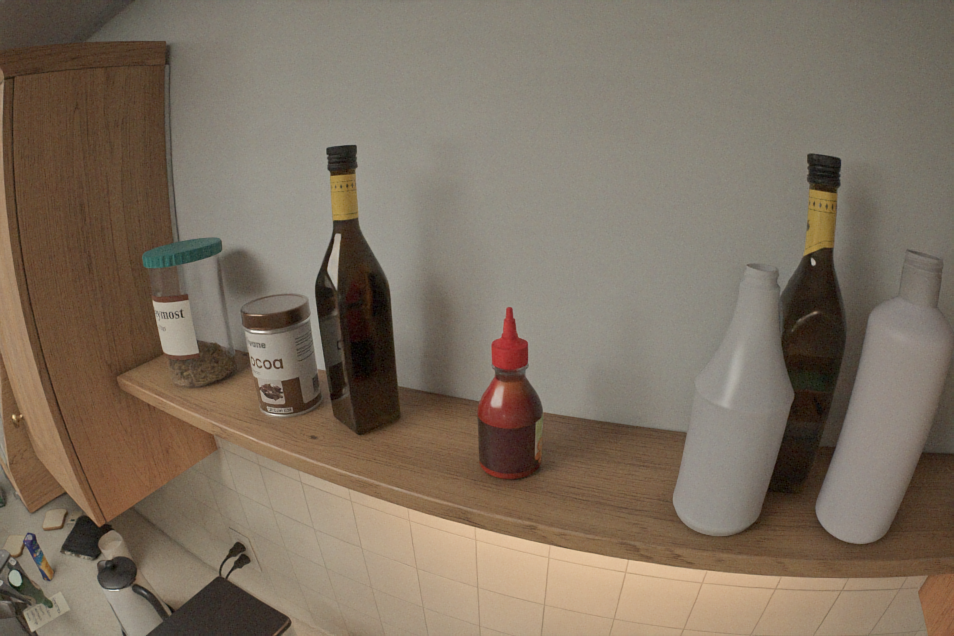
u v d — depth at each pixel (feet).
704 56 1.298
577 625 2.153
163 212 2.396
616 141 1.503
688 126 1.394
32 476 2.478
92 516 2.011
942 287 1.132
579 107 1.515
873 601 1.460
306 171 2.017
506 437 1.435
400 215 1.896
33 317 1.705
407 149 1.802
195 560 3.801
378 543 2.522
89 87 1.762
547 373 1.845
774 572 1.037
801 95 1.203
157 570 3.564
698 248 1.497
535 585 2.166
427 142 1.762
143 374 2.211
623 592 1.978
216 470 3.054
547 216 1.672
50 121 1.600
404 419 1.858
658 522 1.248
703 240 1.482
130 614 2.563
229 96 2.086
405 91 1.733
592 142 1.535
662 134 1.436
